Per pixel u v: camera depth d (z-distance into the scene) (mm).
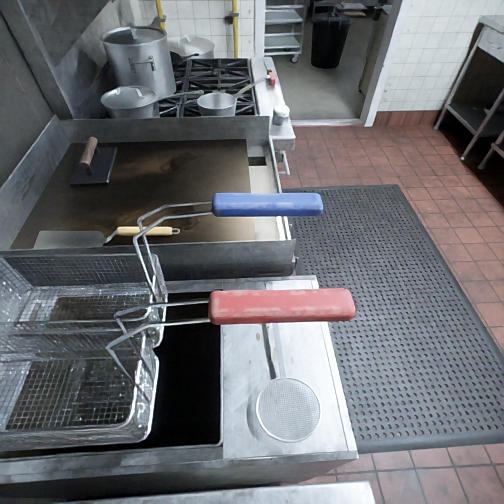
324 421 574
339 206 2279
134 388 456
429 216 2232
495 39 2269
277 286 765
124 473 522
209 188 983
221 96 1296
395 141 2882
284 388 611
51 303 730
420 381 1483
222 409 587
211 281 773
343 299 330
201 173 1033
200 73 1623
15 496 796
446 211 2268
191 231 862
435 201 2339
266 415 570
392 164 2644
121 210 916
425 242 2064
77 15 905
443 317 1702
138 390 468
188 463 531
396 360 1548
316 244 2046
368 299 1774
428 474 1259
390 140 2892
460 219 2215
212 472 589
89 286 762
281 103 1405
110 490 858
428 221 2199
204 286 764
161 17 2229
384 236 2091
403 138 2917
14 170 858
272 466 560
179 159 1084
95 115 1287
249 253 753
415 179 2512
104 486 716
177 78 1580
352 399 1438
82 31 935
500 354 1574
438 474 1259
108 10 1485
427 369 1520
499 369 1531
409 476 1253
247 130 1150
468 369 1521
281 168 2593
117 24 1594
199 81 1579
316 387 612
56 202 938
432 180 2505
